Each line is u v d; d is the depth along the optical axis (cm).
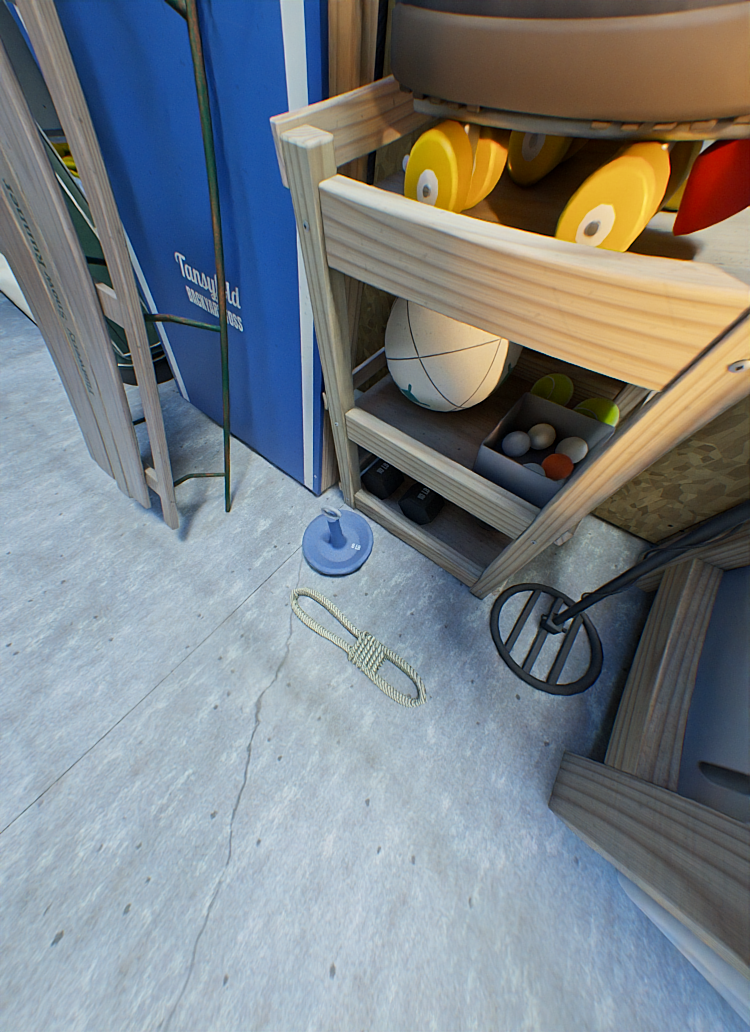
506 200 36.3
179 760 55.9
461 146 28.3
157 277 73.4
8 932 49.3
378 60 37.0
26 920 49.6
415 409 58.8
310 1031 44.6
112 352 50.5
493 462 45.8
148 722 58.7
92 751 57.1
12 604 69.9
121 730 58.3
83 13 51.3
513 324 27.4
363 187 30.2
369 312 81.0
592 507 34.5
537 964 46.8
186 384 93.8
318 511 81.8
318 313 40.7
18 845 52.7
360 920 47.7
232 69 41.7
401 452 50.8
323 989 45.7
